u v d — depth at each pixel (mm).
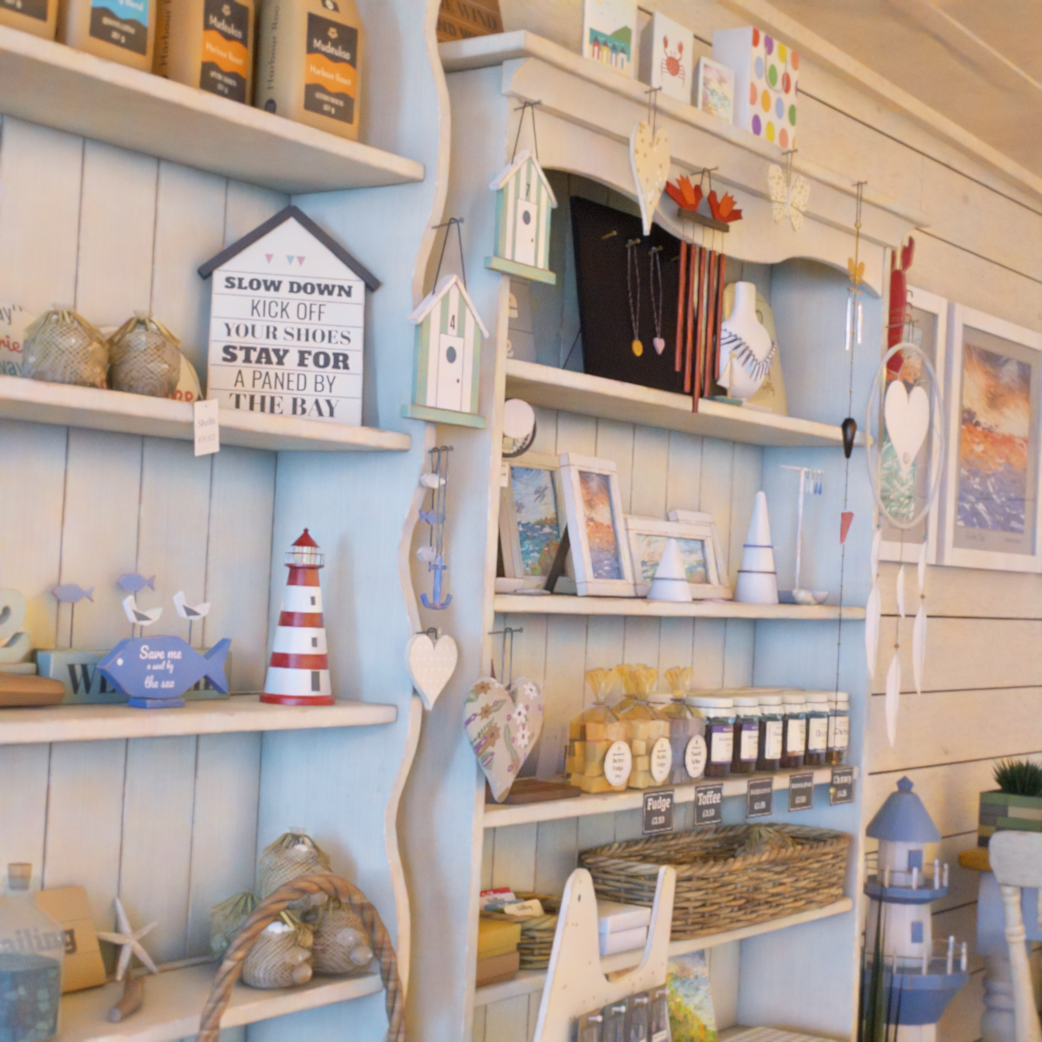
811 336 3119
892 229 3025
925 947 3295
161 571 2057
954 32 3169
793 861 2798
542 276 2223
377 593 2103
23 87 1756
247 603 2167
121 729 1749
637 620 2851
